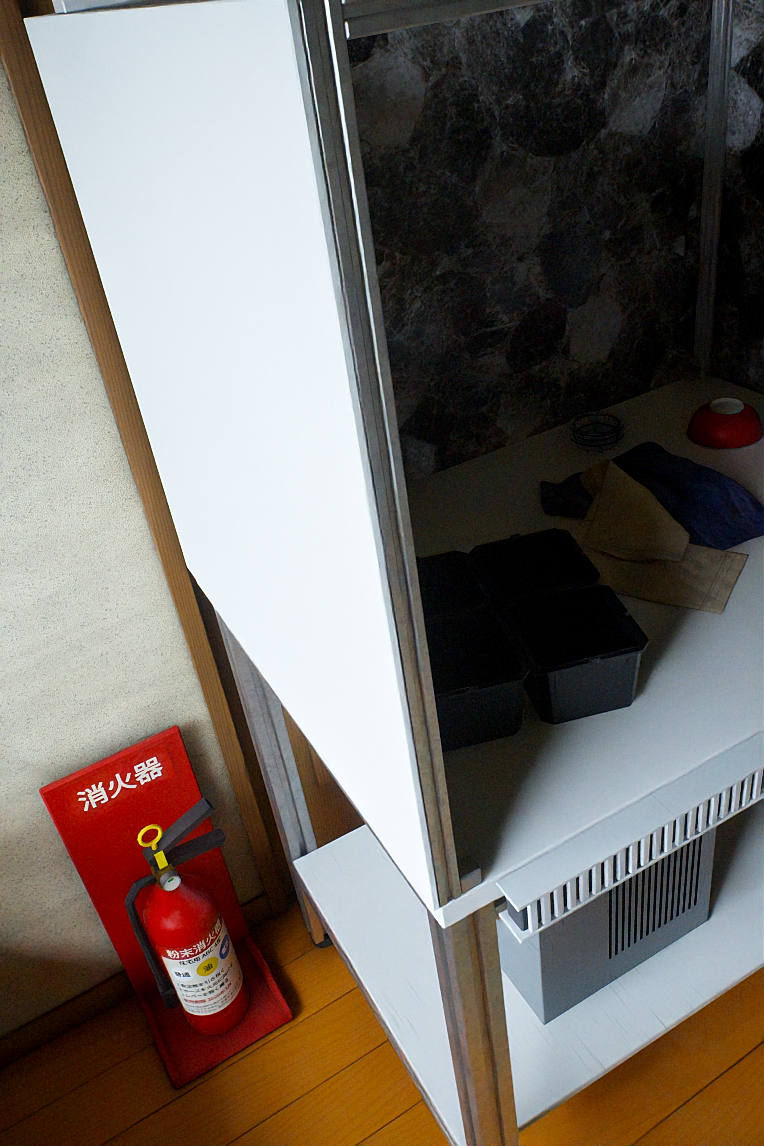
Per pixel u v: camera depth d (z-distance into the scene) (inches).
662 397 55.28
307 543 25.51
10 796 49.73
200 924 51.99
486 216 45.71
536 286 48.94
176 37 20.09
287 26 15.28
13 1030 56.95
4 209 37.76
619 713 34.01
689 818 30.60
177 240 25.95
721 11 46.18
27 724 48.39
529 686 34.50
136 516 46.48
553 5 42.57
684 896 46.92
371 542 20.86
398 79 40.68
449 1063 45.01
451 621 35.08
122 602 48.15
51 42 30.73
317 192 16.69
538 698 33.43
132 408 43.52
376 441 19.63
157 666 50.92
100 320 41.08
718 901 50.36
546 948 42.73
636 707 34.15
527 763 32.57
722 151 49.89
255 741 52.18
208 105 19.88
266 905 63.33
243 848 60.27
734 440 48.71
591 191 47.97
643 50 45.80
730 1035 53.49
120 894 54.94
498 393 50.85
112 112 27.11
